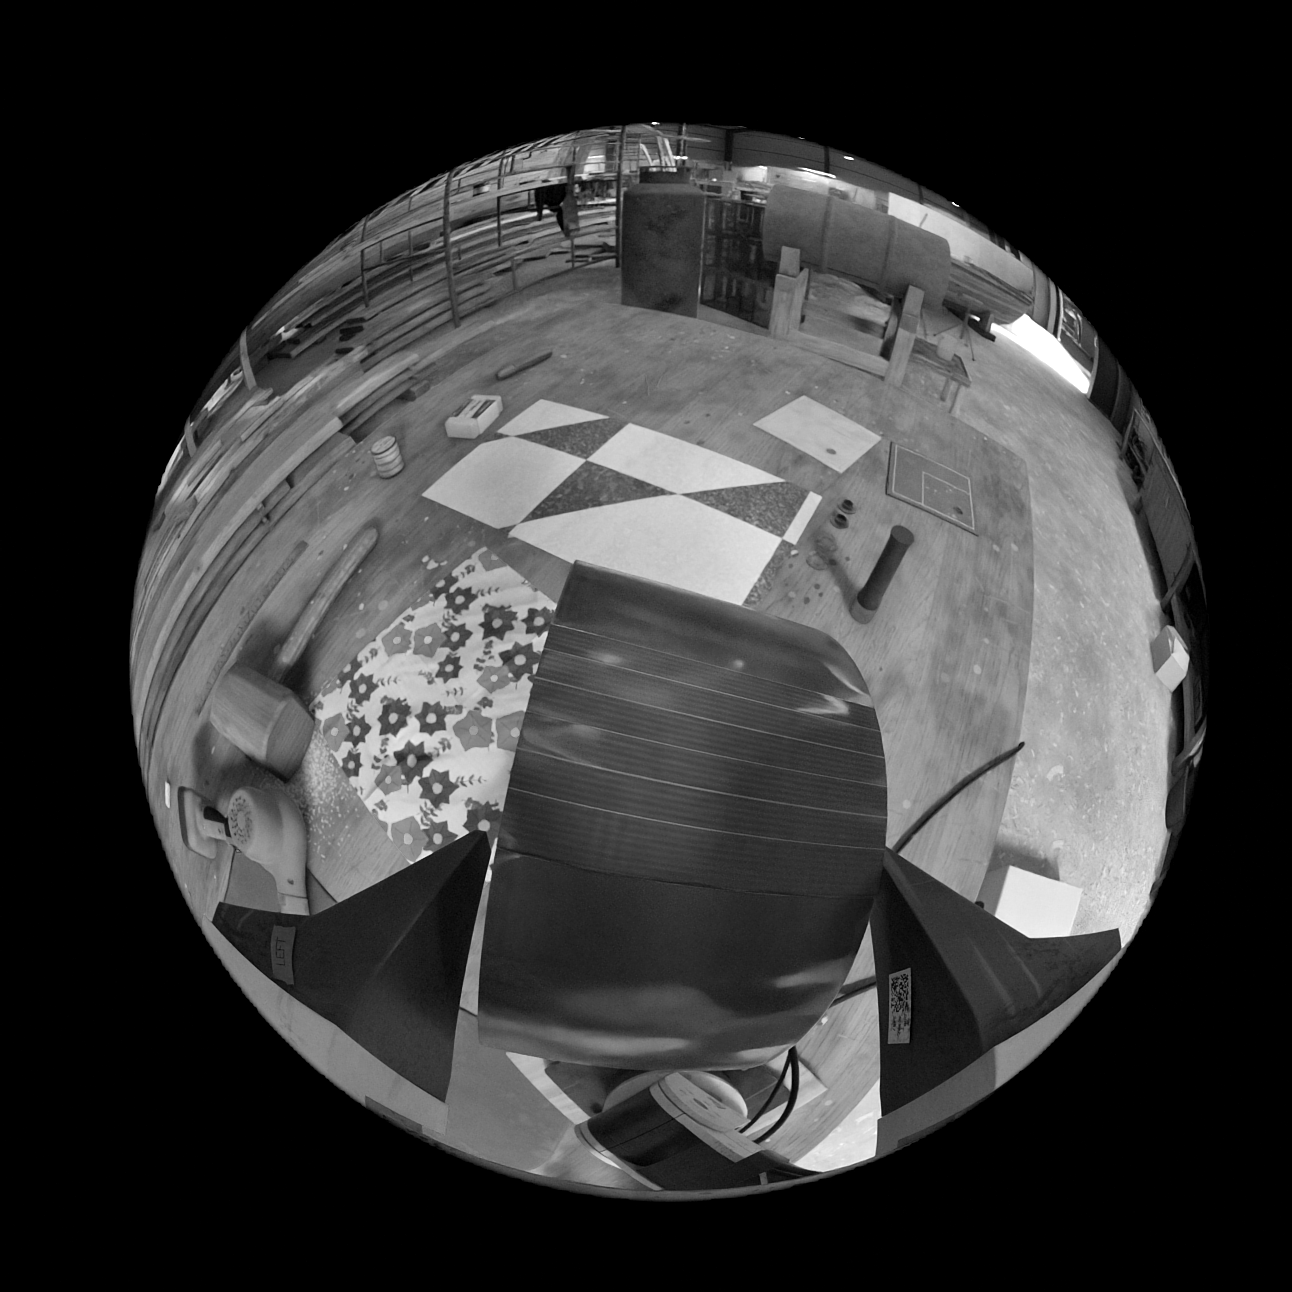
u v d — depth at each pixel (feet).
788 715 0.295
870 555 1.860
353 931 0.173
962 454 2.324
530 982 0.217
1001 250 19.078
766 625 0.370
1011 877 3.173
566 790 0.236
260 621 1.629
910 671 1.610
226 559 3.931
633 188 4.300
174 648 3.417
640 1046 0.241
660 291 5.938
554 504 1.923
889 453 2.229
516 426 2.207
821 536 1.887
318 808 1.284
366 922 0.184
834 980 0.250
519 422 2.225
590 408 2.288
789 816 0.261
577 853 0.228
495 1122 0.805
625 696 0.269
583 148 15.004
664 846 0.239
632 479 2.004
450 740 1.432
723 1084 0.735
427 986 0.192
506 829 0.223
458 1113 0.799
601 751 0.249
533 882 0.221
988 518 2.057
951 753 1.464
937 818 1.357
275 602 1.679
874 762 0.294
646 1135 0.492
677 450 2.113
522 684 1.537
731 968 0.237
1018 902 3.047
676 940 0.232
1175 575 4.817
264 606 1.669
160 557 3.750
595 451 2.098
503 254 10.822
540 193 8.991
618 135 14.112
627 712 0.264
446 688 1.519
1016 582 1.859
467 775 1.386
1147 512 6.451
